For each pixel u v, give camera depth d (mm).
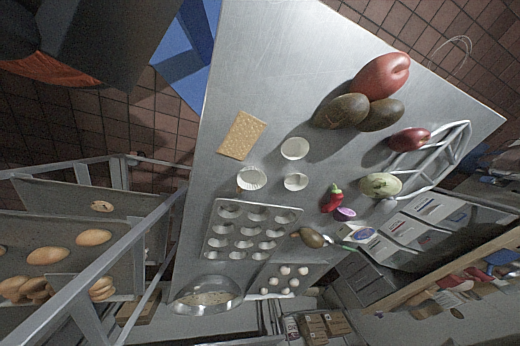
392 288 1300
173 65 820
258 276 603
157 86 872
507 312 1142
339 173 389
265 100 269
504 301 1166
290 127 303
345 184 415
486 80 1128
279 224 426
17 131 898
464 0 849
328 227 520
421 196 1305
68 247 435
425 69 277
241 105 268
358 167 387
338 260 677
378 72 214
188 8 477
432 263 1398
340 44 239
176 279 572
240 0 198
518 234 830
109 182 1162
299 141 315
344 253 646
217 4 719
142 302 617
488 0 864
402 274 1488
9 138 912
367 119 249
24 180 472
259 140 309
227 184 359
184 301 560
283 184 384
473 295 1199
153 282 700
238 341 1389
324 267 659
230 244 446
